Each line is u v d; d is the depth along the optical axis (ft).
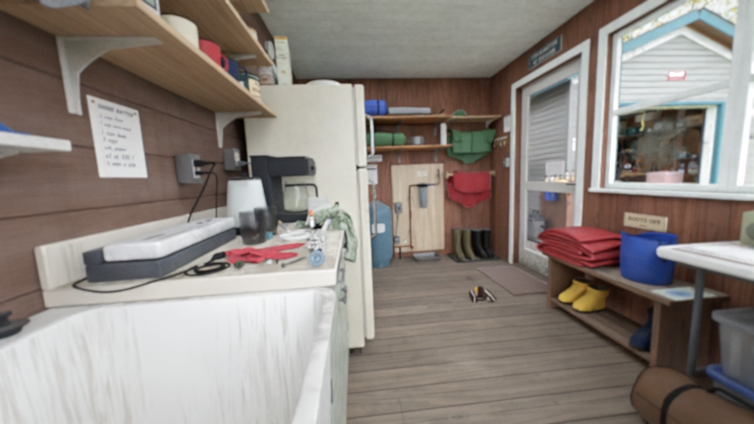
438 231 11.603
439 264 10.480
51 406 1.482
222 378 1.811
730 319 3.312
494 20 6.998
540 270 9.046
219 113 4.071
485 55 9.051
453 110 11.147
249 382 1.830
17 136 1.321
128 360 1.747
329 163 4.793
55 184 1.834
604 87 6.185
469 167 11.483
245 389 1.830
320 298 1.815
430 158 11.280
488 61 9.547
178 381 1.785
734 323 3.252
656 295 4.291
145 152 2.640
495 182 11.180
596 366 4.745
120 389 1.754
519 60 9.220
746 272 2.944
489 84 11.170
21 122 1.664
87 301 1.748
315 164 4.772
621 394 4.140
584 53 6.637
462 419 3.823
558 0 6.288
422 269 9.998
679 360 4.434
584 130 6.747
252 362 1.823
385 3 6.132
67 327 1.596
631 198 5.721
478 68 10.144
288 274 1.854
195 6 2.865
